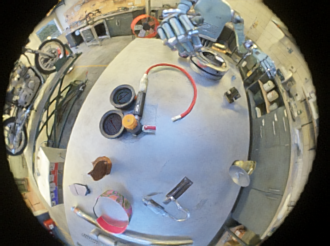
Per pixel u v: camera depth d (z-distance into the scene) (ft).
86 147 0.921
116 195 0.719
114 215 0.682
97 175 0.646
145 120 1.049
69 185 0.712
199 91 1.192
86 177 0.807
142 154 0.943
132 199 0.784
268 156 2.091
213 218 0.682
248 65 5.739
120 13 3.803
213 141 1.003
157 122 1.047
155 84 1.193
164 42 0.503
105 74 1.249
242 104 1.187
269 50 2.354
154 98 1.131
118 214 0.695
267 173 1.786
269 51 2.401
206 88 1.216
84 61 5.364
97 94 1.135
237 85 1.307
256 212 1.137
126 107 0.993
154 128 0.877
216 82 1.270
